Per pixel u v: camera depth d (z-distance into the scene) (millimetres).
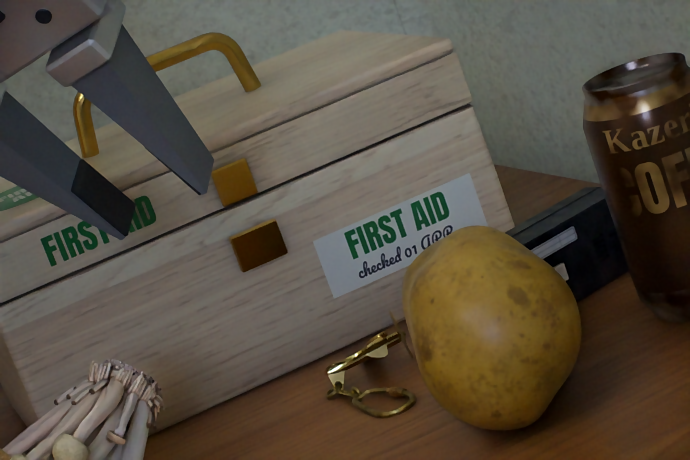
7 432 965
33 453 700
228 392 886
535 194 1050
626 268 860
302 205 887
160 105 733
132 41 725
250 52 1196
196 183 747
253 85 953
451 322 694
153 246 866
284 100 891
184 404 880
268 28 1199
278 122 878
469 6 1171
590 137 762
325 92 884
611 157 755
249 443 820
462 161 910
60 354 858
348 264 897
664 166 747
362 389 837
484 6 1150
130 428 733
